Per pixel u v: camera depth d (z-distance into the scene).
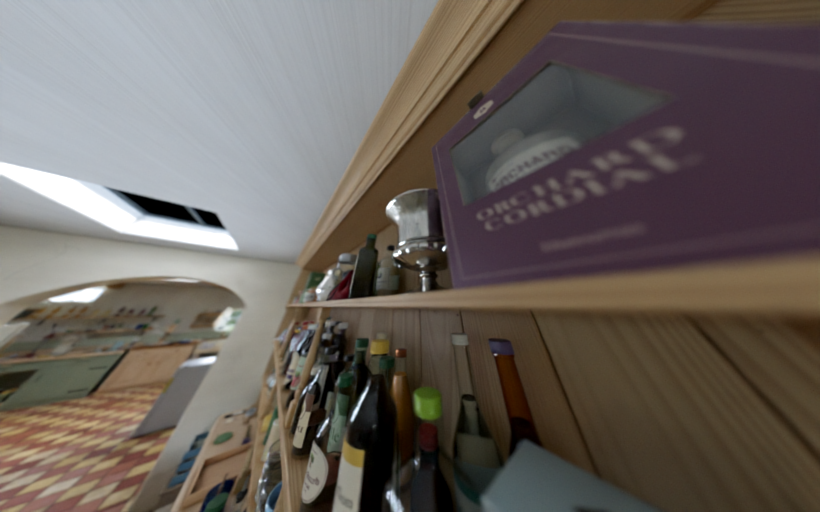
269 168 0.776
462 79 0.303
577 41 0.139
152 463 1.564
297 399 0.429
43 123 0.587
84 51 0.420
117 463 1.563
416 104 0.362
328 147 0.672
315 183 0.870
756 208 0.056
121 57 0.430
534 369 0.227
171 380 2.159
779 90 0.061
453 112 0.354
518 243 0.114
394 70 0.452
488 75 0.297
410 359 0.405
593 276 0.080
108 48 0.415
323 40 0.401
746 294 0.050
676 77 0.084
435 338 0.372
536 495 0.102
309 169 0.781
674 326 0.162
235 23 0.378
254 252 1.998
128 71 0.456
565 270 0.089
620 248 0.077
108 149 0.684
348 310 0.845
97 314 3.310
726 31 0.077
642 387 0.163
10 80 0.475
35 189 0.936
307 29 0.385
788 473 0.112
